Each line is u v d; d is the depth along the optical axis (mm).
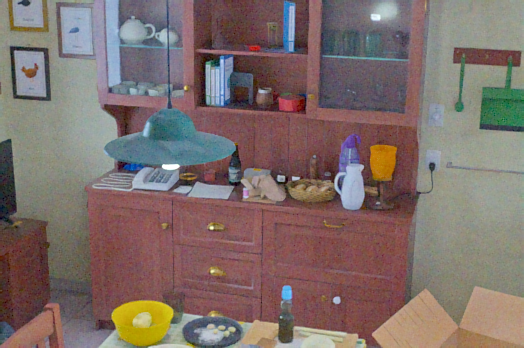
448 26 3993
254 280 4152
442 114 4110
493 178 4135
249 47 4036
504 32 3929
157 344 2851
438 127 4141
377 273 3963
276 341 2822
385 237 3901
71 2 4515
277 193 4091
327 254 4002
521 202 4129
